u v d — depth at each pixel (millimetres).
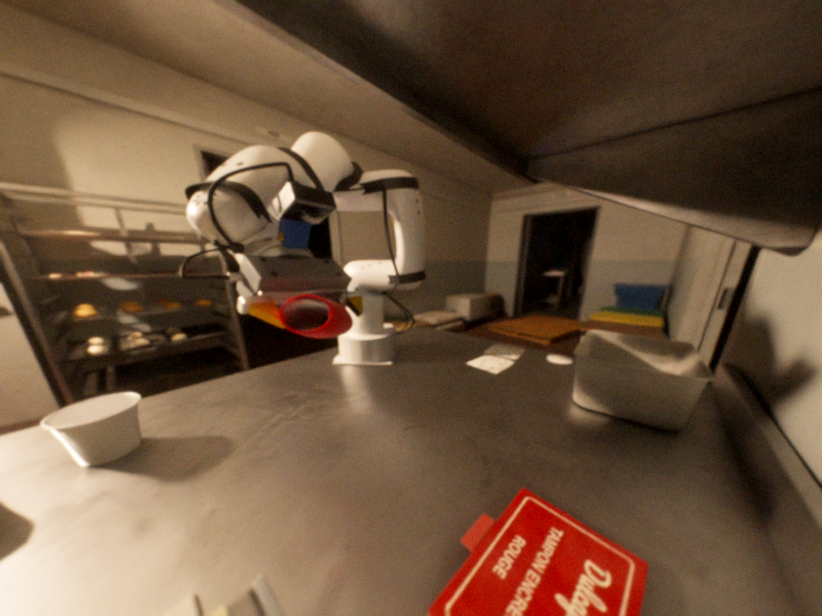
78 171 1287
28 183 1194
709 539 207
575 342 2992
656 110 325
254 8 177
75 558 195
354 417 370
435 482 261
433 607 157
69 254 1315
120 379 1309
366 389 452
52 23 1161
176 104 1483
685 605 167
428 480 263
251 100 1725
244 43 1286
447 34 215
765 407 315
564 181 455
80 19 1157
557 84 277
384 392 441
